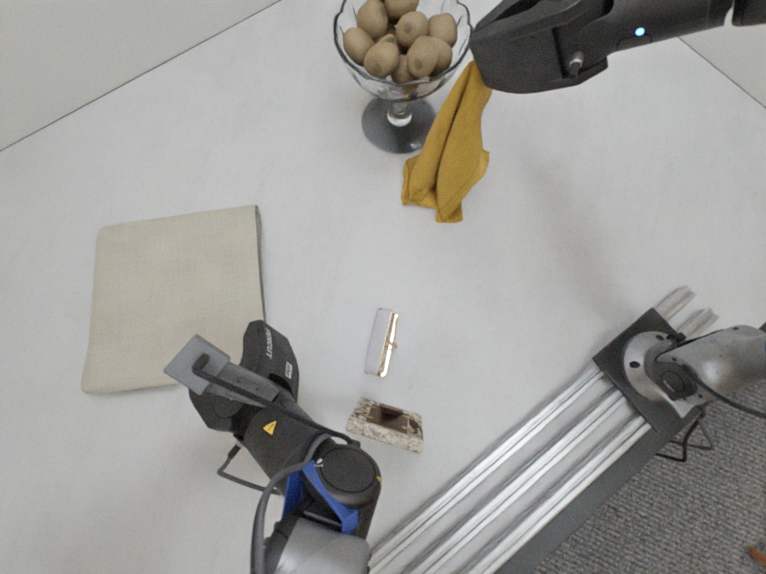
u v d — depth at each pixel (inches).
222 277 23.34
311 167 26.31
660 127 27.01
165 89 28.25
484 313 23.35
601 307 23.40
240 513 20.39
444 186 22.59
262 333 16.59
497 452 20.41
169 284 23.35
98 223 25.23
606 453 20.36
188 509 20.46
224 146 26.83
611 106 27.54
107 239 23.74
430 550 19.57
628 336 21.86
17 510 20.51
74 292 23.91
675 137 26.77
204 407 15.10
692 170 26.03
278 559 9.10
